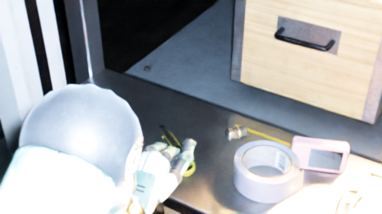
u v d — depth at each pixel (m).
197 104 1.138
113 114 0.316
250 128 1.073
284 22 1.007
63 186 0.294
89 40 1.172
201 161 0.993
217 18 1.460
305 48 1.014
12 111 0.914
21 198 0.290
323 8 0.956
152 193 0.580
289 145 1.031
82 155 0.304
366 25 0.932
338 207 0.892
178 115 1.106
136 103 1.139
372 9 0.913
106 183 0.310
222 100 1.150
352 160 1.000
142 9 3.263
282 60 1.053
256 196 0.905
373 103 0.999
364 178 0.962
